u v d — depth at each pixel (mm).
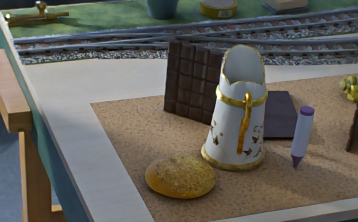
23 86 1230
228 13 1375
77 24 1328
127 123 1095
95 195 964
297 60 1263
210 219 939
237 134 992
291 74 1234
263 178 1010
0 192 2235
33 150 1476
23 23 1315
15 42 1251
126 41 1270
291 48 1296
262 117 996
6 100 1215
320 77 1231
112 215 935
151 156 1035
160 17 1356
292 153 1016
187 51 1053
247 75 1004
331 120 1132
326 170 1032
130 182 989
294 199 979
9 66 1300
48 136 1103
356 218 985
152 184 963
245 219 944
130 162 1022
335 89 1203
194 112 1101
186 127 1095
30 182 1519
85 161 1019
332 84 1215
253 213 952
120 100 1142
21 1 2343
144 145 1054
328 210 966
